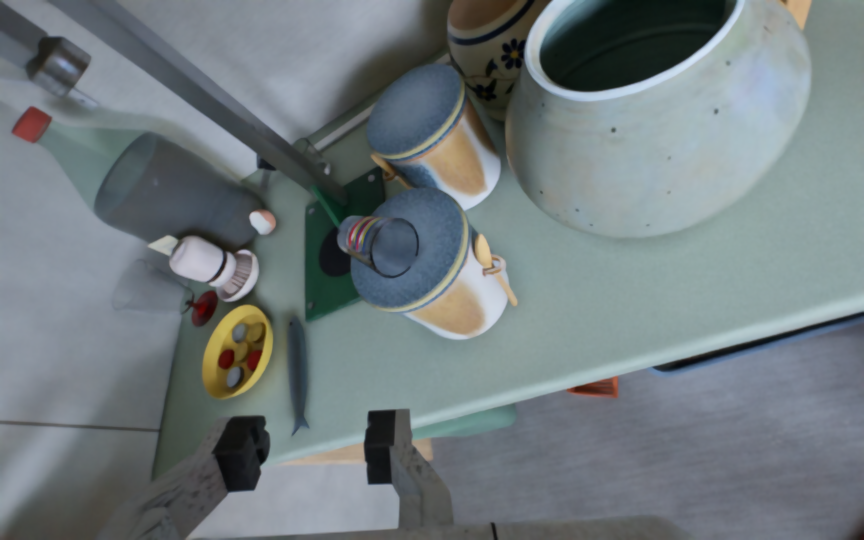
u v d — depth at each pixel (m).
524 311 0.397
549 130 0.262
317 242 0.594
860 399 0.783
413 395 0.423
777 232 0.316
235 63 0.612
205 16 0.551
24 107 0.620
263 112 0.691
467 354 0.410
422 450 1.132
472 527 0.088
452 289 0.321
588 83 0.374
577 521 0.089
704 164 0.229
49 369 0.538
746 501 0.808
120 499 0.553
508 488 1.037
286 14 0.564
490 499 1.049
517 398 0.379
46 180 0.620
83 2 0.329
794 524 0.763
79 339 0.581
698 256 0.338
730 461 0.843
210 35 0.573
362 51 0.626
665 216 0.257
